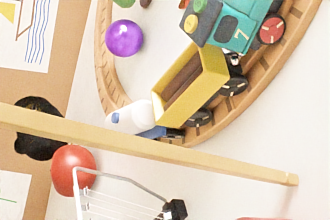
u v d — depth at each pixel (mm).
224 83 297
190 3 282
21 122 150
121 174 487
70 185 511
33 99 598
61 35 695
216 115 338
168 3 458
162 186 407
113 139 176
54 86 704
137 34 476
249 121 317
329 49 263
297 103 279
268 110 302
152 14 487
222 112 332
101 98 552
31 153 590
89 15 684
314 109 266
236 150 325
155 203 413
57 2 683
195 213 355
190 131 366
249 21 270
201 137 353
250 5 265
